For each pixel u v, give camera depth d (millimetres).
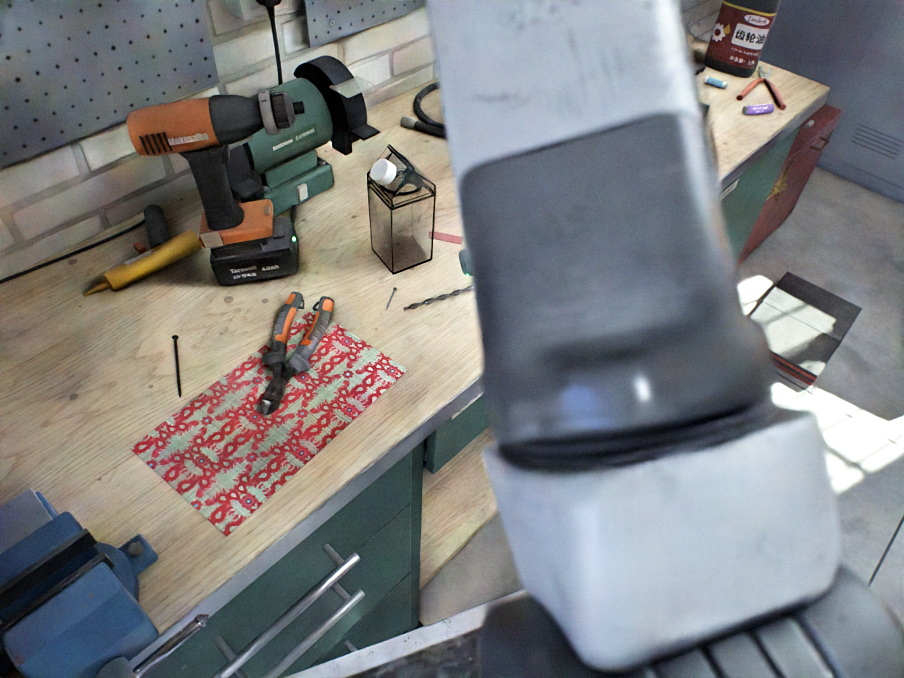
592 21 189
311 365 857
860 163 2655
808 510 181
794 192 2323
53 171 942
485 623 230
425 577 1348
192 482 737
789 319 2092
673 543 171
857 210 2587
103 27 862
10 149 860
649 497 170
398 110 1303
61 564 561
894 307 2217
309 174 1070
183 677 741
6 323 893
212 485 736
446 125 214
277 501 727
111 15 861
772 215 2251
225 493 730
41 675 511
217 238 887
